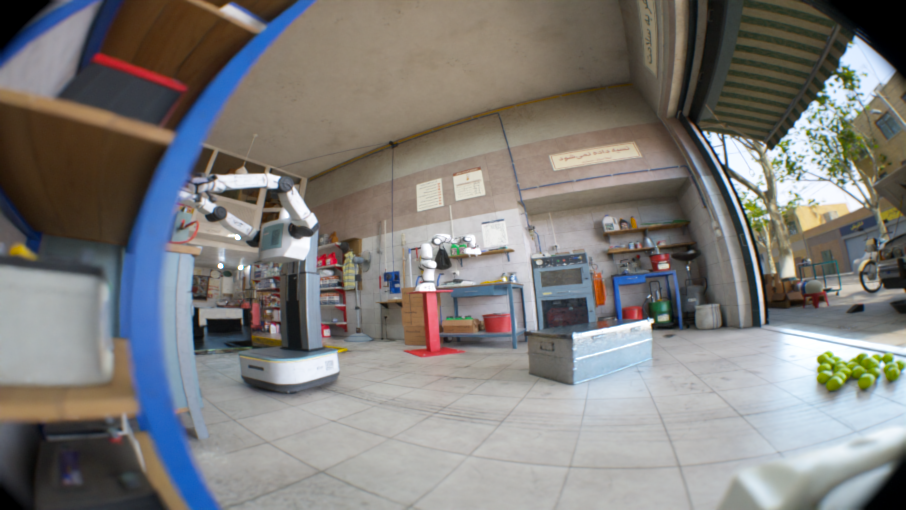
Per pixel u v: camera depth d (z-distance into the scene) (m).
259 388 1.285
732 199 1.853
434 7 1.680
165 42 0.199
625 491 0.354
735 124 2.292
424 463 0.613
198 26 0.196
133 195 0.290
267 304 5.454
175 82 0.221
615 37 1.887
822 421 0.247
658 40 1.332
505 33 2.088
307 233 1.466
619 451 0.544
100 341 0.168
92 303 0.167
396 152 4.523
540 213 3.880
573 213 3.672
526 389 1.291
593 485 0.410
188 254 0.736
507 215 3.407
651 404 0.822
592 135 2.971
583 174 2.999
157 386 0.168
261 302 5.535
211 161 3.802
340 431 0.828
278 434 0.742
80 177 0.191
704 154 2.059
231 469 0.455
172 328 0.650
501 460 0.608
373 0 1.507
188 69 0.294
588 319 2.916
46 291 0.120
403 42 2.238
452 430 0.851
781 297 2.296
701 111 1.882
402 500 0.424
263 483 0.424
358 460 0.618
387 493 0.452
